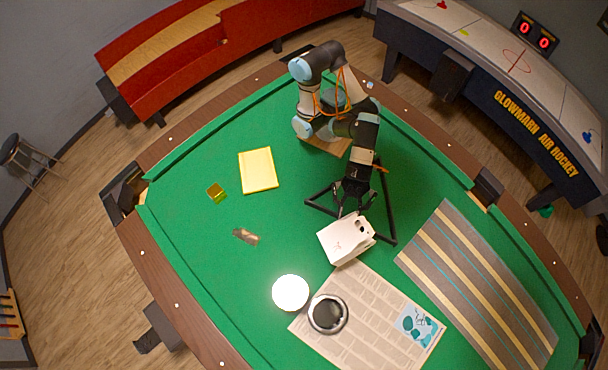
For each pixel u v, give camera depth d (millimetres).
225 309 849
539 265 764
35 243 1846
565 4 702
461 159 931
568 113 1052
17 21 850
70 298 1655
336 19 2552
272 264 888
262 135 1060
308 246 900
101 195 984
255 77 1134
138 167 1019
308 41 2388
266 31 1990
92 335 1555
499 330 742
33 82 1369
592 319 634
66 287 1686
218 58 1921
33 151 1816
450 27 1326
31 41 1088
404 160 985
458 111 1990
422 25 1299
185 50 1753
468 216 893
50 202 1978
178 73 1775
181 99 2204
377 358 765
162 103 1893
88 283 1688
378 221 912
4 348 1206
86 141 2178
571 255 1472
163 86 1771
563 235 1539
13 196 1874
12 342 1336
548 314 726
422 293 820
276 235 919
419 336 775
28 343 1518
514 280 794
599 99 967
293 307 711
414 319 795
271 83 1112
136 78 1640
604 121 989
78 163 2090
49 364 1471
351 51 2299
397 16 1389
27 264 1782
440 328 775
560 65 1149
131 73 1710
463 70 1233
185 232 945
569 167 1035
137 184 1123
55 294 1671
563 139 974
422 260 855
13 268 1781
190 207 976
